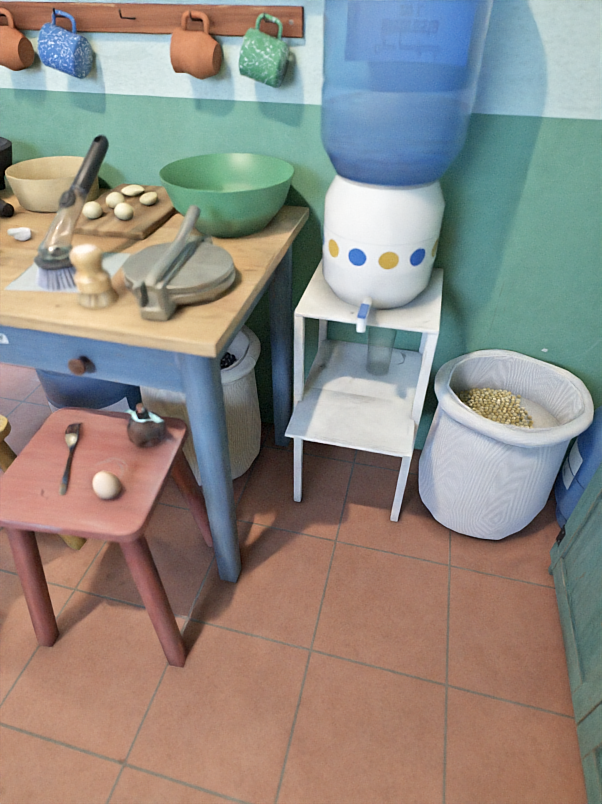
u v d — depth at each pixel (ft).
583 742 3.002
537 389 4.285
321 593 4.059
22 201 3.772
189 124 3.820
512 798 3.044
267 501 4.776
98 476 2.806
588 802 2.831
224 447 3.205
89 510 2.848
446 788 3.080
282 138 3.720
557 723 3.355
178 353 2.673
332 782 3.100
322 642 3.758
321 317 3.435
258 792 3.059
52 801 3.020
